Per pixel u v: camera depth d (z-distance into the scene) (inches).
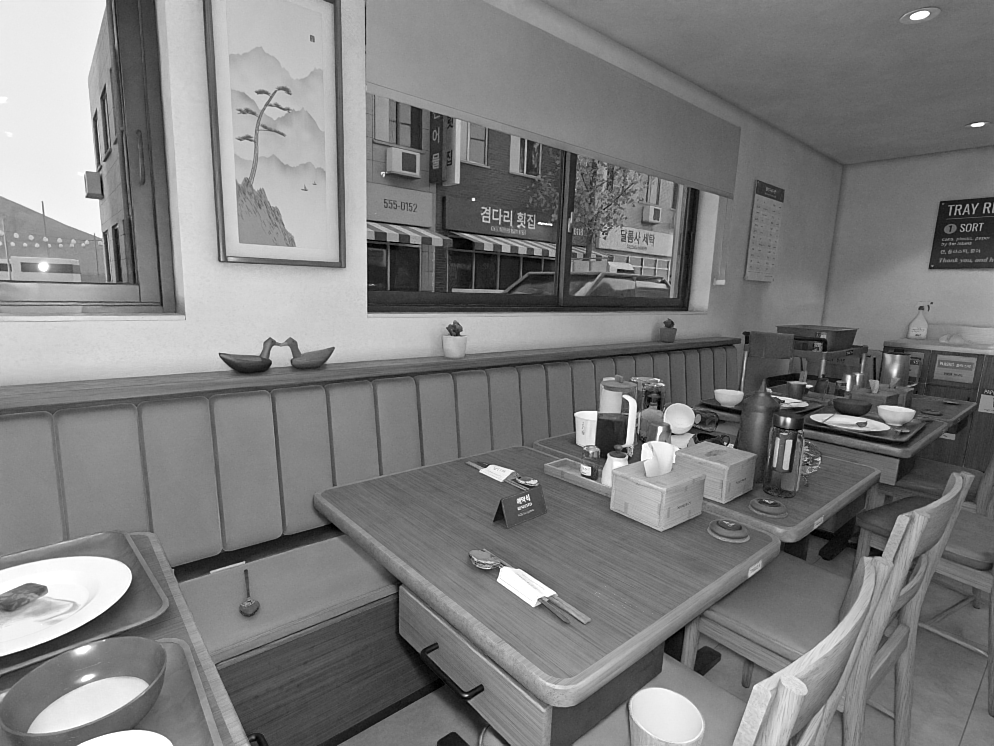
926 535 38.09
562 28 78.17
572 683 22.61
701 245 118.90
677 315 111.18
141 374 50.29
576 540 35.62
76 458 44.00
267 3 52.16
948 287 143.85
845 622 23.47
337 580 49.59
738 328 130.57
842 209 161.09
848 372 145.95
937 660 67.65
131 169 51.64
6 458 41.21
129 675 20.82
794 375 146.34
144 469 47.73
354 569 51.80
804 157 140.52
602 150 84.28
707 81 100.76
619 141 86.71
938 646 70.42
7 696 17.93
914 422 72.83
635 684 27.88
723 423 116.53
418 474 47.08
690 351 109.15
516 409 76.58
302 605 45.63
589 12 77.36
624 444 51.33
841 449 65.07
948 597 82.28
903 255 150.72
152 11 50.37
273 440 54.50
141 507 47.15
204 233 51.93
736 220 121.55
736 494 44.05
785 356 118.08
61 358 46.23
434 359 68.77
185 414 49.30
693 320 115.79
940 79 96.27
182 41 48.42
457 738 51.95
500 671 24.87
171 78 48.31
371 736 53.36
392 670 52.83
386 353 67.22
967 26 77.64
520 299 90.03
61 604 26.25
